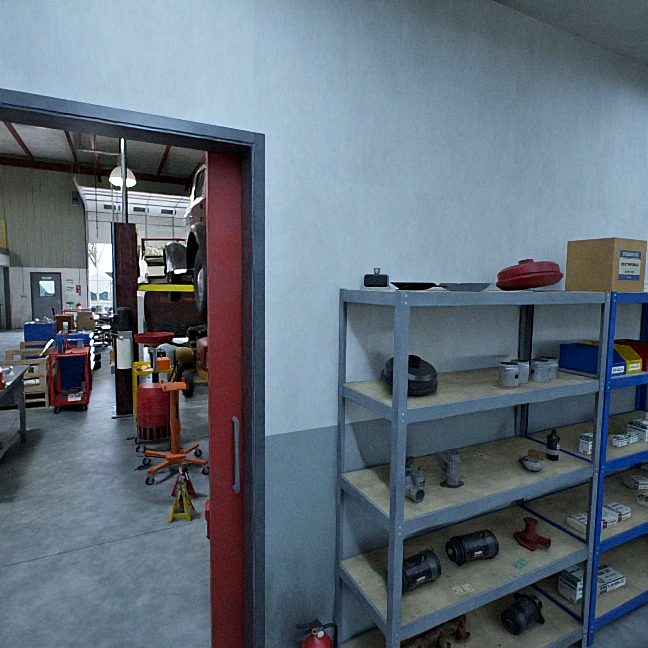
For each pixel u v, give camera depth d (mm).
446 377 2067
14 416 5718
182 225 18074
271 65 1681
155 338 4451
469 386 1890
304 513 1911
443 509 1658
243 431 1895
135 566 2746
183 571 2704
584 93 2519
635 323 2949
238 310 1871
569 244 2277
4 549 2903
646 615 2388
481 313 2294
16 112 1362
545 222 2460
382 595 1775
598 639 2222
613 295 2023
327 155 1819
